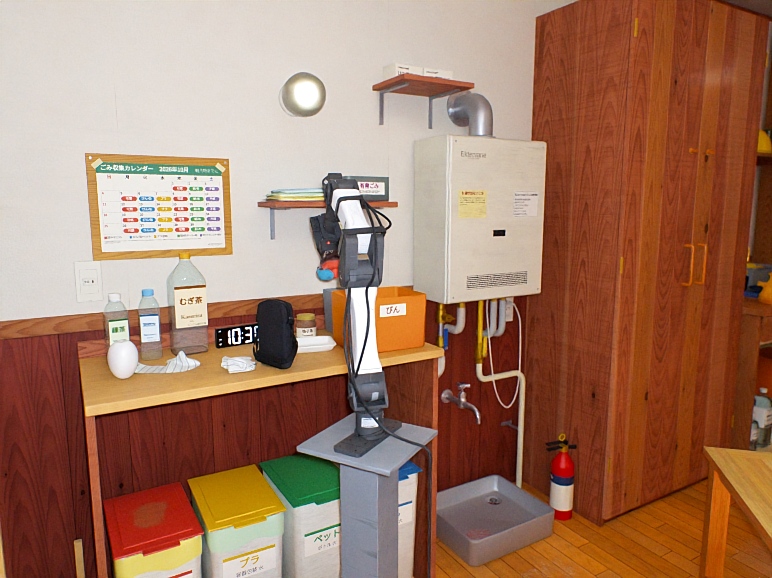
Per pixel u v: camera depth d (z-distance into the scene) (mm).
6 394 1547
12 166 1495
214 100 1736
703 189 2285
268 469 1824
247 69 1775
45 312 1576
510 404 2385
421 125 2130
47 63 1506
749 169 2442
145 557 1406
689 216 2259
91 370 1504
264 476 1835
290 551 1676
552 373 2416
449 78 1998
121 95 1605
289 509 1643
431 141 1989
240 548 1540
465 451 2445
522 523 2099
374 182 1880
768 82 3319
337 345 1769
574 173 2234
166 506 1591
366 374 1230
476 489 2426
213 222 1774
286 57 1834
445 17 2125
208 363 1569
